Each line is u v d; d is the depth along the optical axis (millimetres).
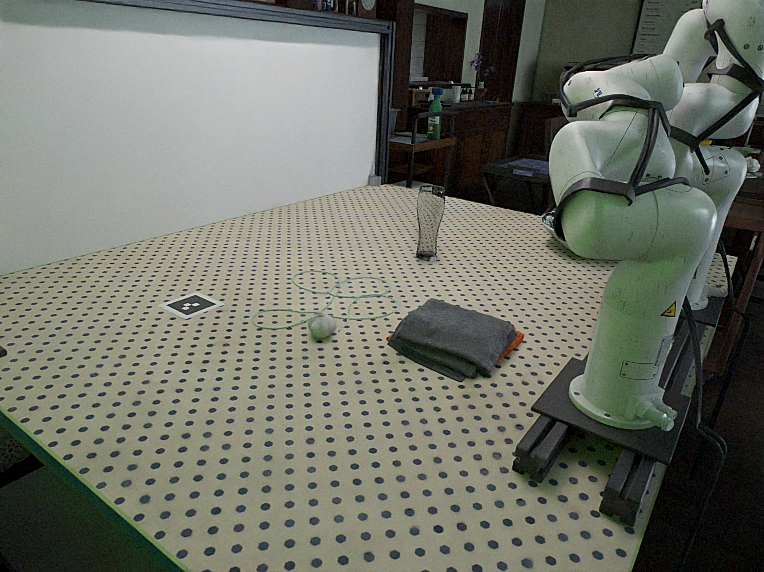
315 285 1217
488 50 6150
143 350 922
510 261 1433
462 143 4472
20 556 1093
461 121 4411
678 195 626
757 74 927
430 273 1322
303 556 563
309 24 1644
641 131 684
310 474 673
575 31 6149
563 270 1392
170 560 553
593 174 635
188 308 1077
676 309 668
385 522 610
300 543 578
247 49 1534
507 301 1192
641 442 692
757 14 895
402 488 659
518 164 2629
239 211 1673
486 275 1330
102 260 1286
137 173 1368
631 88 739
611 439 695
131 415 760
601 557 582
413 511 627
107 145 1287
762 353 2558
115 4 1208
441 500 645
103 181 1303
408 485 664
